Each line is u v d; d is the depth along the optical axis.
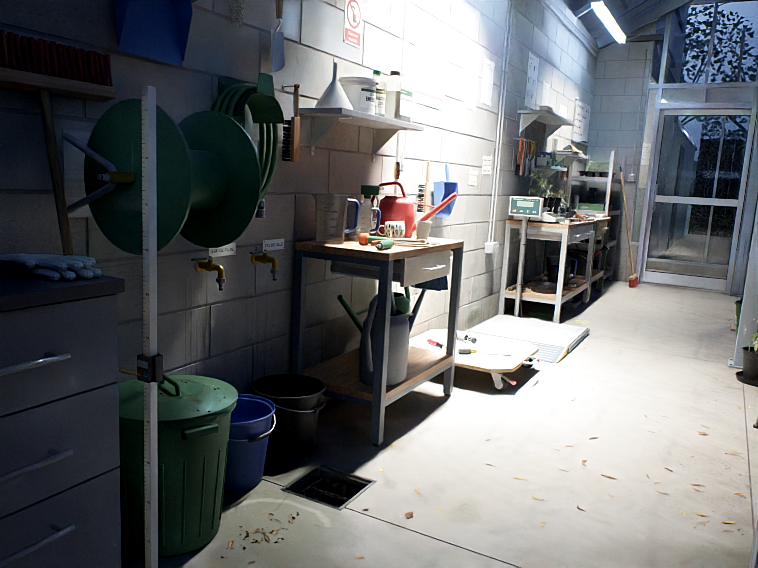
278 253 2.612
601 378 3.707
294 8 2.503
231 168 1.819
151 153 1.369
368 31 3.005
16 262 1.272
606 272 7.413
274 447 2.420
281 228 2.608
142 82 1.917
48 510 1.248
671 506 2.233
